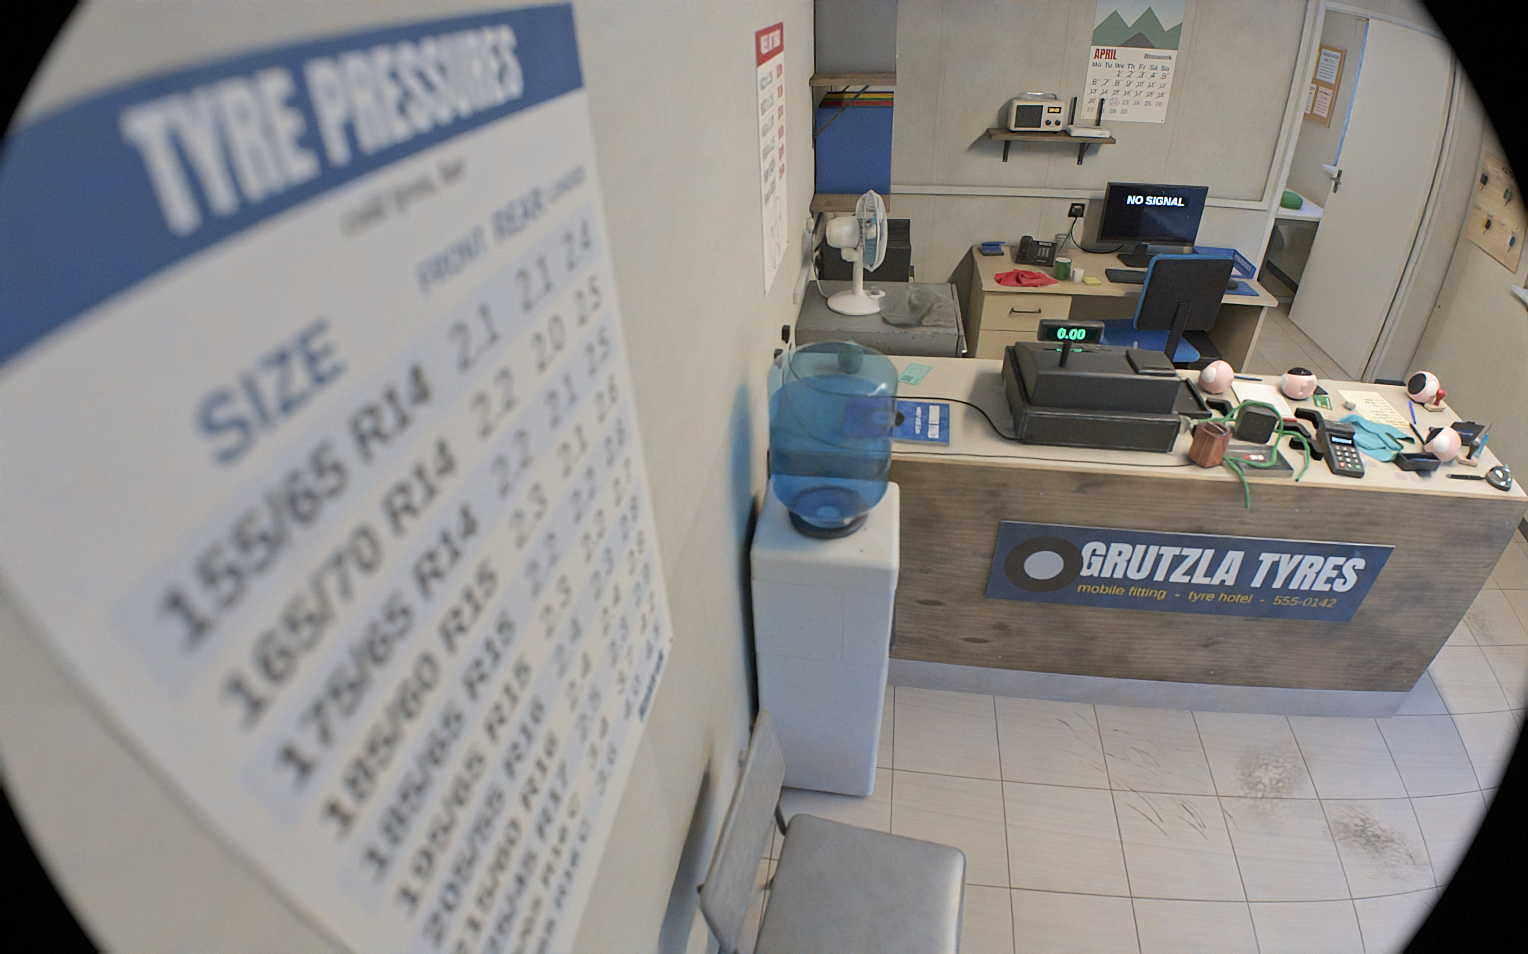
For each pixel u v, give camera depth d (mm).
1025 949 1690
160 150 246
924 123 3531
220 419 290
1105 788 2040
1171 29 3055
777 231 1859
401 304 408
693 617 1207
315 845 353
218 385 287
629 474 829
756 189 1532
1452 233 3243
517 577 574
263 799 318
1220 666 2098
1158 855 1854
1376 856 1741
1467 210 3146
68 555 223
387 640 414
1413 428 1852
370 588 397
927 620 2193
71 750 222
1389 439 1806
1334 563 1793
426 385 439
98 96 214
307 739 349
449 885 486
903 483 1904
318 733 357
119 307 238
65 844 212
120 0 213
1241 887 1748
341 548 372
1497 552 1674
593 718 762
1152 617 2028
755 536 1601
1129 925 1709
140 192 240
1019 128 3340
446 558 473
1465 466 1706
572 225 632
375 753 404
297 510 339
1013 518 1908
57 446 217
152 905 251
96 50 209
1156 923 1704
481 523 515
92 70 210
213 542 289
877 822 2009
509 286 531
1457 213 3177
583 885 753
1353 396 2023
